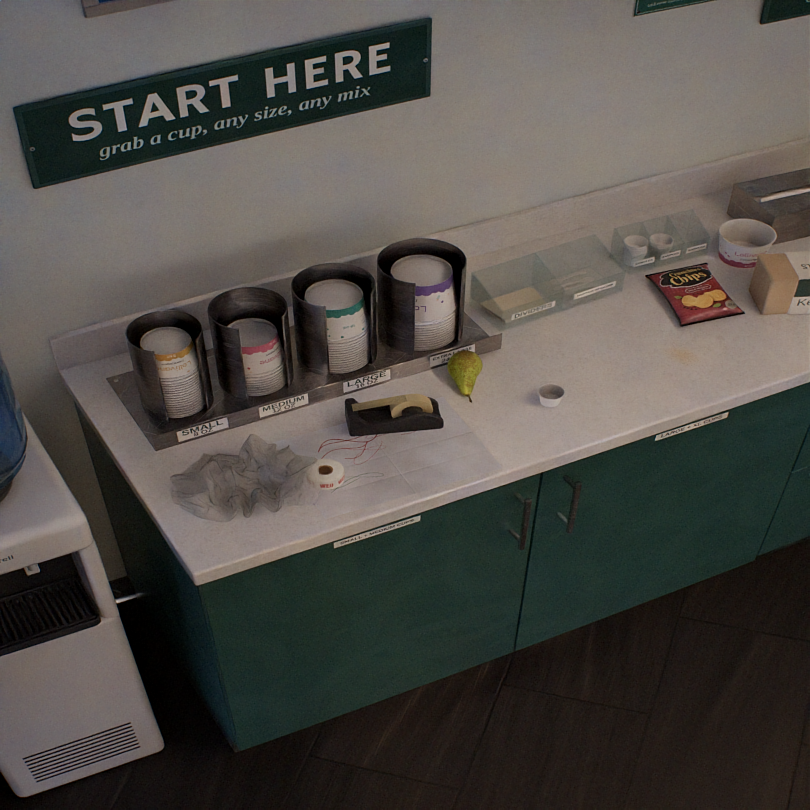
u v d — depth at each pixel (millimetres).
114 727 2646
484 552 2508
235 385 2383
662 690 2944
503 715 2899
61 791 2757
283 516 2206
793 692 2934
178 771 2795
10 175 2117
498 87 2415
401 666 2729
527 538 2537
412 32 2221
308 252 2535
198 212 2345
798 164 2933
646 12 2415
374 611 2504
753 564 3206
